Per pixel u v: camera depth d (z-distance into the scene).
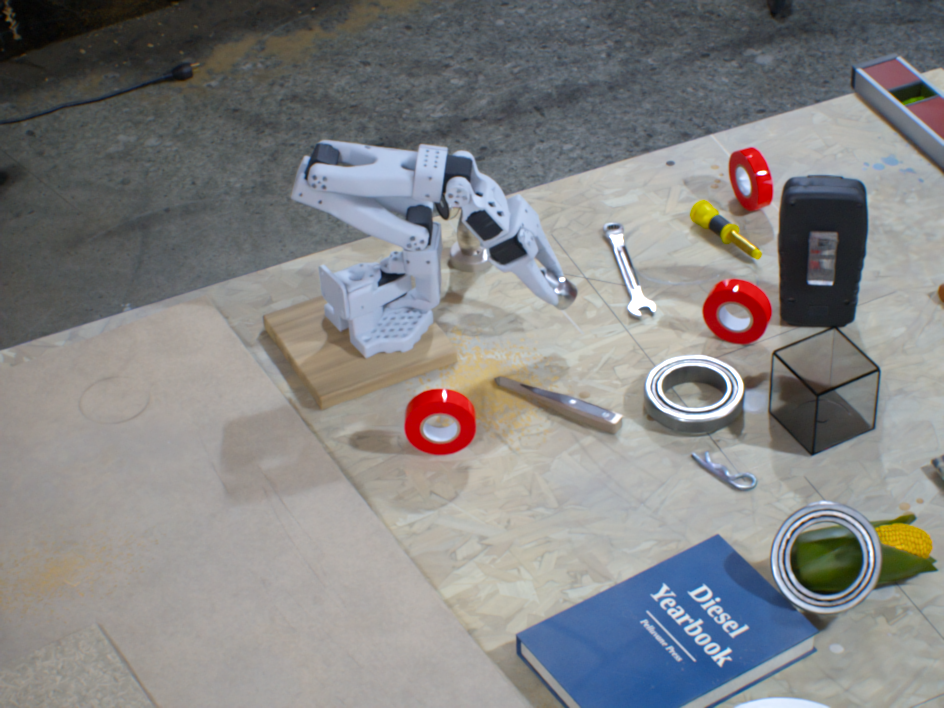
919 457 2.042
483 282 2.282
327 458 2.059
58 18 4.654
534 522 1.997
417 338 2.180
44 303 3.855
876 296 2.237
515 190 4.064
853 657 1.847
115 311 3.827
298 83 4.391
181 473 2.051
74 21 4.639
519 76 4.376
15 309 3.845
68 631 1.893
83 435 2.099
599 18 4.544
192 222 4.028
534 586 1.933
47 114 4.349
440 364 2.170
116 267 3.929
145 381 2.159
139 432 2.099
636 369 2.162
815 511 1.865
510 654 1.870
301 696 1.825
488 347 2.198
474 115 4.270
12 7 4.706
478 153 4.165
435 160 2.086
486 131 4.223
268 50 4.499
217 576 1.941
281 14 4.614
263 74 4.425
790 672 1.838
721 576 1.896
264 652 1.866
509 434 2.094
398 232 2.103
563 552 1.965
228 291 2.288
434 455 2.075
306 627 1.888
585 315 2.232
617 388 2.140
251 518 1.999
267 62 4.461
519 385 2.132
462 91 4.340
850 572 1.877
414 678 1.837
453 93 4.336
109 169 4.180
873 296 2.237
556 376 2.157
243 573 1.943
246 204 4.066
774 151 2.451
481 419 2.113
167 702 1.824
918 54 4.393
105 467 2.061
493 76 4.380
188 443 2.084
